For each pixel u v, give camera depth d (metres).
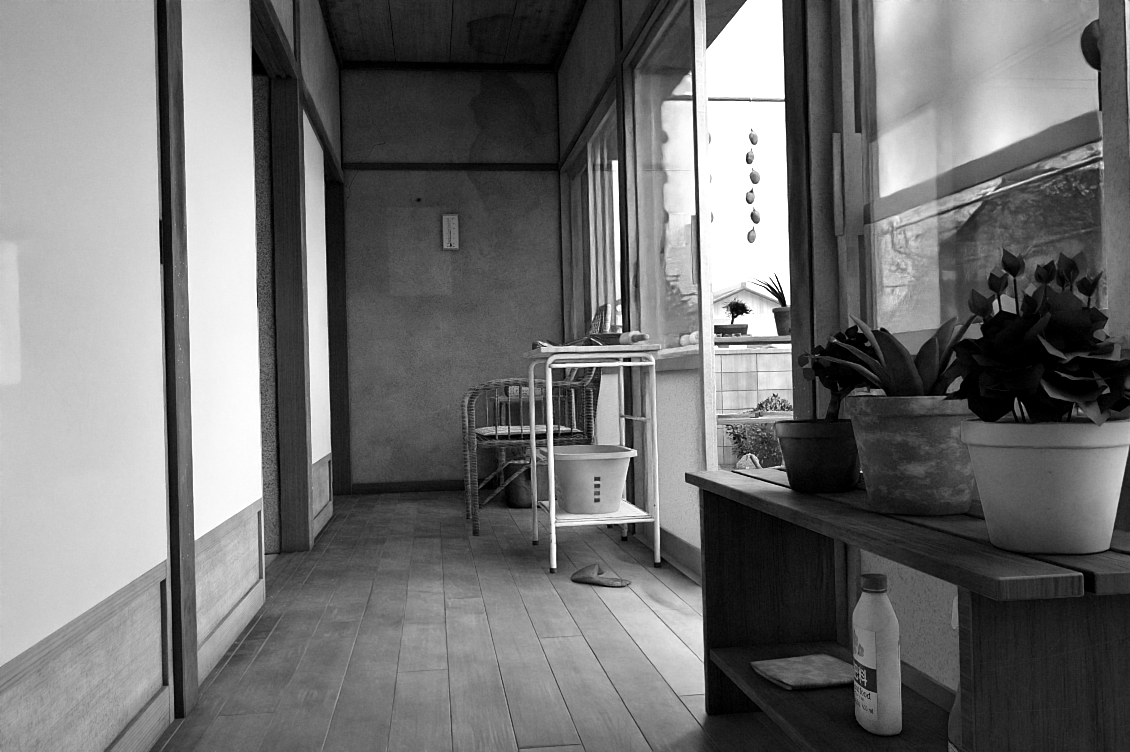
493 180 5.539
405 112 5.475
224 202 2.312
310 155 4.047
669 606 2.539
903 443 1.140
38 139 1.213
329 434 4.503
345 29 4.936
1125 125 1.077
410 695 1.864
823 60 1.934
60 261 1.275
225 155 2.337
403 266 5.466
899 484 1.152
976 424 0.917
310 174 4.030
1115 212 1.097
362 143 5.441
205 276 2.096
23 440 1.146
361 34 5.012
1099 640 0.874
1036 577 0.802
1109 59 1.100
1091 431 0.859
